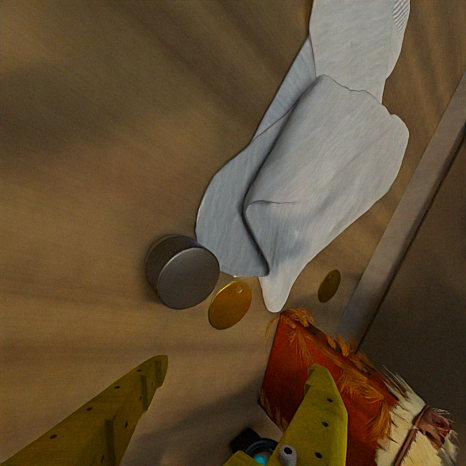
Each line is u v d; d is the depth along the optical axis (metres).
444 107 0.282
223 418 0.207
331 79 0.143
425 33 0.212
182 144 0.117
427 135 0.278
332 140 0.168
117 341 0.128
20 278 0.095
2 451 0.111
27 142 0.085
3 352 0.099
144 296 0.129
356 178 0.212
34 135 0.085
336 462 0.055
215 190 0.130
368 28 0.156
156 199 0.117
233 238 0.144
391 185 0.262
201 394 0.181
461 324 0.210
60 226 0.098
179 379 0.163
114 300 0.120
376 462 0.142
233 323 0.176
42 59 0.081
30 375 0.108
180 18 0.101
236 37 0.117
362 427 0.149
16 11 0.075
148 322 0.135
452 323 0.214
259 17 0.120
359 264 0.274
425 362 0.218
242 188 0.137
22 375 0.106
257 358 0.210
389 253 0.277
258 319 0.194
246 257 0.152
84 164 0.096
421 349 0.223
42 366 0.110
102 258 0.111
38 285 0.100
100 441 0.064
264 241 0.143
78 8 0.082
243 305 0.176
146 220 0.118
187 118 0.115
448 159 0.267
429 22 0.211
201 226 0.133
